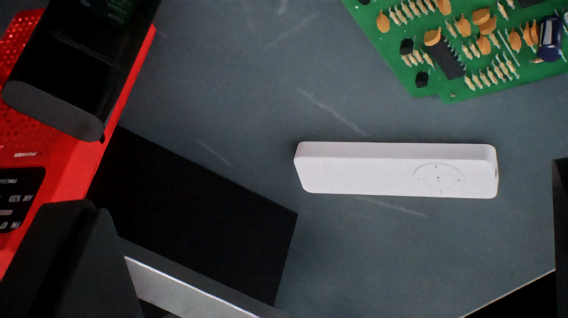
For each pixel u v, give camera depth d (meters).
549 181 0.395
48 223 0.106
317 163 0.406
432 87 0.360
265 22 0.360
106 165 0.419
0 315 0.093
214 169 0.442
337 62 0.368
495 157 0.387
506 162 0.391
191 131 0.424
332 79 0.376
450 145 0.389
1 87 0.357
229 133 0.418
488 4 0.323
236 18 0.362
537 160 0.386
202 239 0.423
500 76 0.344
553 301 0.689
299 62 0.373
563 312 0.108
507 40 0.333
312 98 0.388
